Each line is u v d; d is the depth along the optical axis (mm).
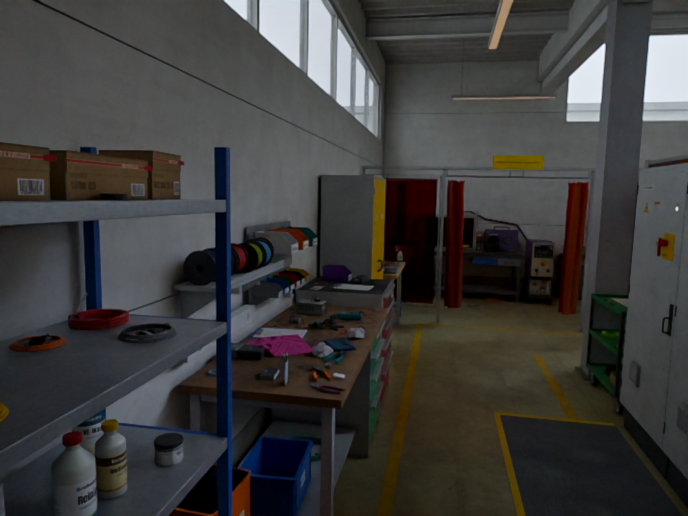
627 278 4900
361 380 3404
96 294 1682
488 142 9323
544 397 4577
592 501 3006
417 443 3675
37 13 1476
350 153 6396
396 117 9585
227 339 1609
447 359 5595
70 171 1036
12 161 895
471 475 3266
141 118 1999
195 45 2397
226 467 1660
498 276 9552
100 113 1762
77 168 1056
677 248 3137
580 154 9052
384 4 6651
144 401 2102
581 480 3228
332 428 2226
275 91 3531
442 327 6966
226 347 1612
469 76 9260
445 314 7744
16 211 796
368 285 4374
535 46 8376
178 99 2267
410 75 9454
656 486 3178
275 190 3619
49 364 1181
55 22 1545
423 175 9609
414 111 9511
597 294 4873
